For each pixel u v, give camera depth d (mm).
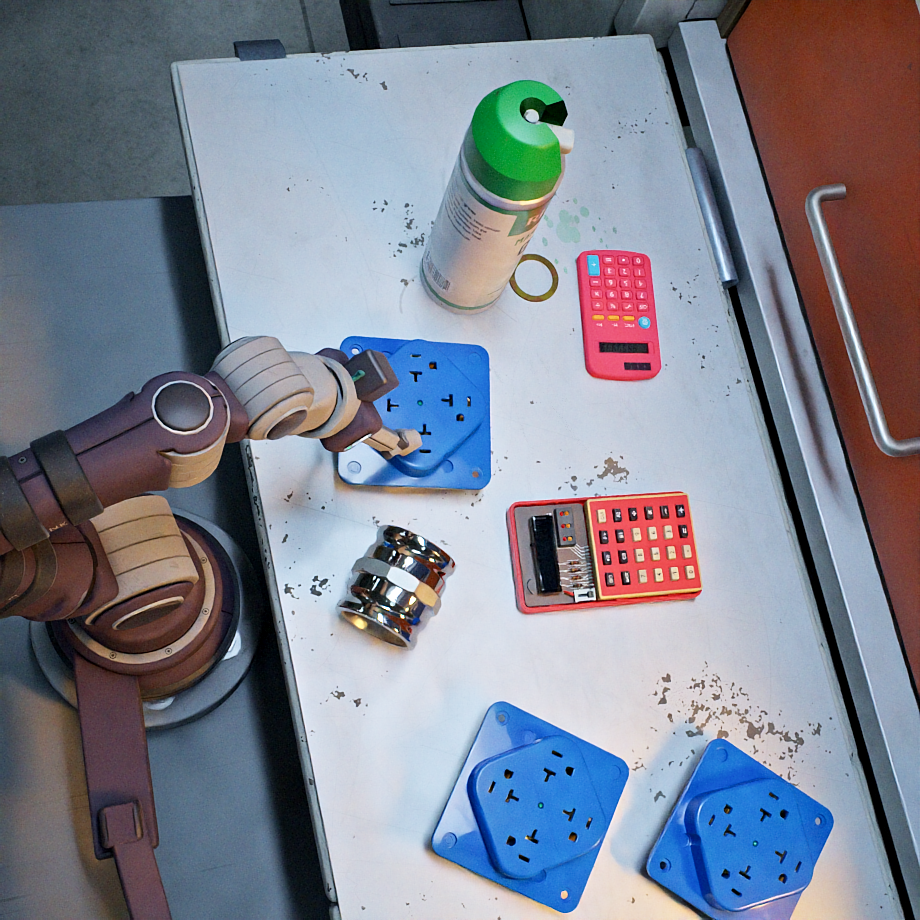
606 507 849
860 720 911
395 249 881
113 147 1680
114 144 1682
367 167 892
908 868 881
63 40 1701
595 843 760
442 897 774
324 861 766
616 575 838
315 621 798
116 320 984
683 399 911
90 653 775
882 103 812
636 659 849
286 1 1809
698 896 789
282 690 945
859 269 871
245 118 876
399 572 757
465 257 796
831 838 853
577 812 762
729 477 905
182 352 992
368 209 883
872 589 912
